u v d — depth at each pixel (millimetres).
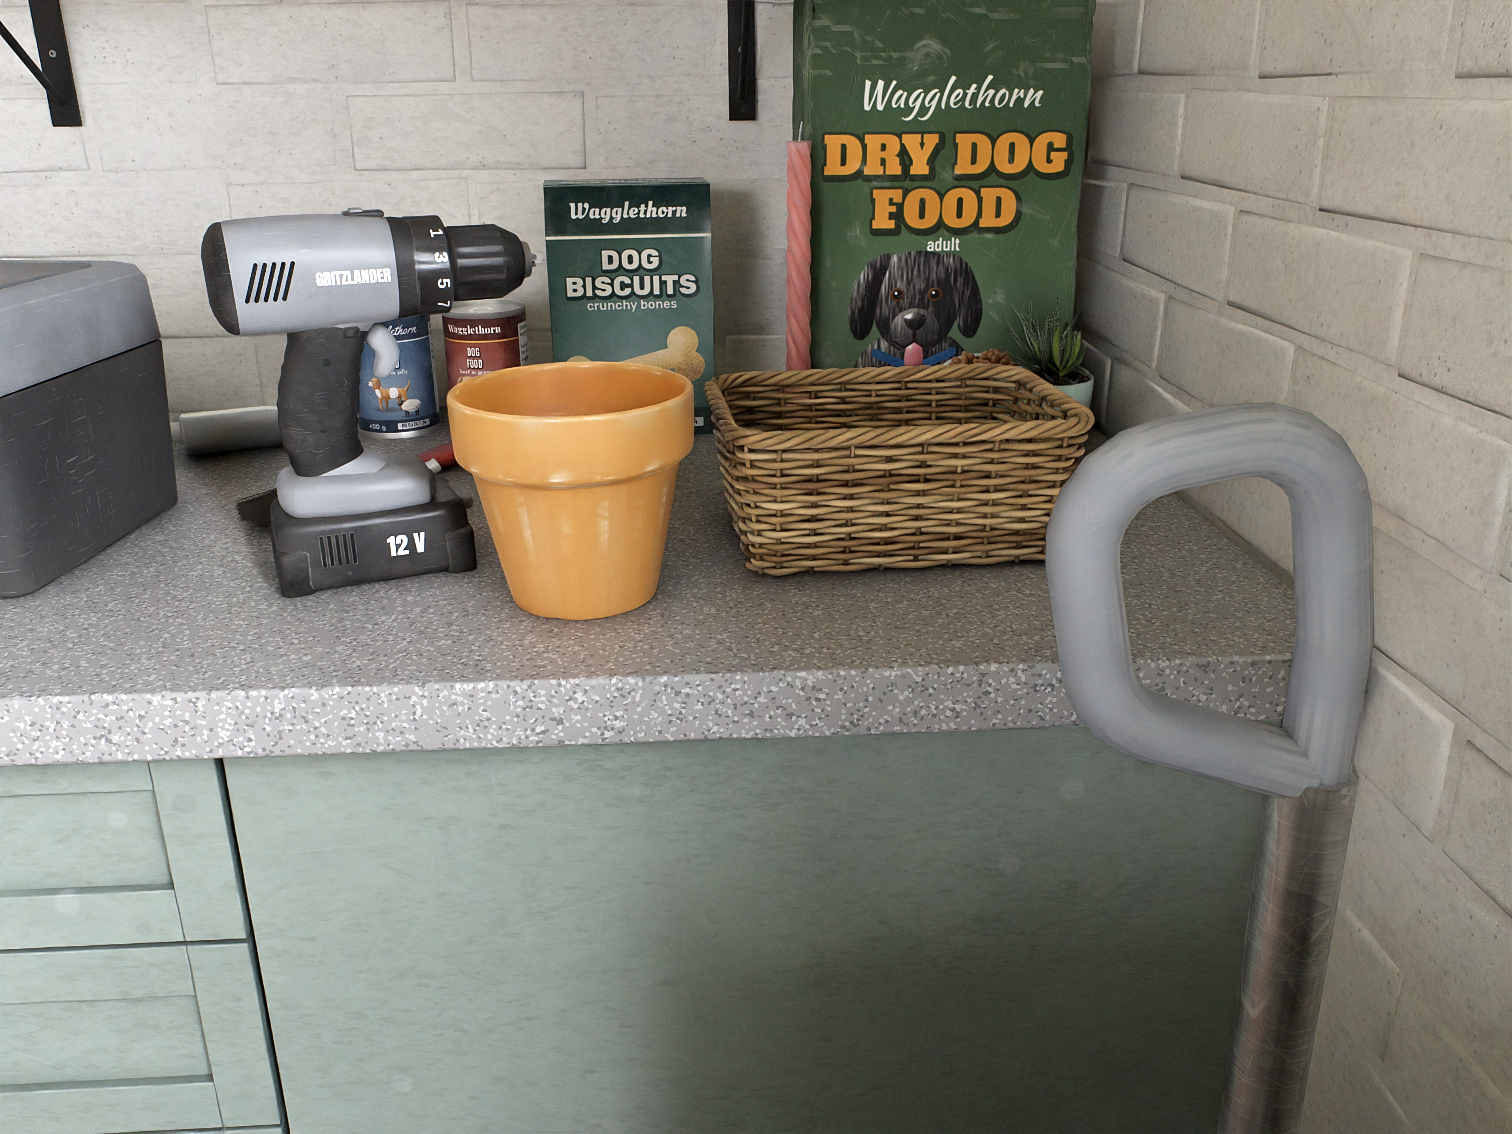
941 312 1056
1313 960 532
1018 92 1001
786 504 770
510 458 680
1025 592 775
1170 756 495
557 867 753
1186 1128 859
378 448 1090
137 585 796
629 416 678
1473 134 606
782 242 1203
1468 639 623
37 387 771
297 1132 812
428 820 736
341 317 746
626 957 780
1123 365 1102
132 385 874
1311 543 472
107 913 745
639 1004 793
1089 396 1019
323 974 770
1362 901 732
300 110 1135
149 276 1176
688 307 1084
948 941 791
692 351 1098
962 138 1007
